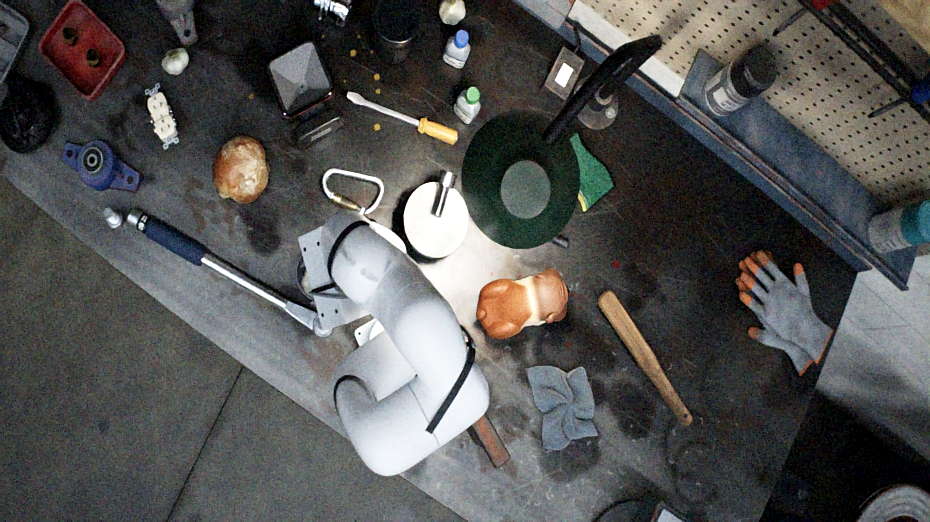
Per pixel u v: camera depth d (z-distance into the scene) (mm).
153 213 1480
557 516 1521
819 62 1179
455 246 1467
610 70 1036
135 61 1501
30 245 2300
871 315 1842
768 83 1199
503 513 1509
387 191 1537
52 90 1475
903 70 1023
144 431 2297
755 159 1341
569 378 1523
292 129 1526
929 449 2330
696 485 1559
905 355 1895
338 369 1226
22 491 2229
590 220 1580
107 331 2309
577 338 1556
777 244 1626
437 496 1498
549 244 1566
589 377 1552
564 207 1045
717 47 1325
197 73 1514
